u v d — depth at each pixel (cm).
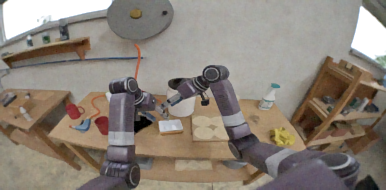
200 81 47.0
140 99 46.1
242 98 114.0
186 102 78.5
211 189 114.4
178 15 72.9
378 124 166.2
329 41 75.0
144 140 68.0
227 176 109.4
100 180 24.1
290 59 89.3
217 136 71.8
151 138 69.7
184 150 64.6
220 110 46.2
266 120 87.9
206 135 72.1
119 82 38.8
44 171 94.2
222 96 44.5
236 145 42.4
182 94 50.3
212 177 108.5
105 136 66.7
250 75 99.9
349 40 70.1
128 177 28.9
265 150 32.4
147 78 102.2
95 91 109.7
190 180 105.0
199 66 96.1
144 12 57.7
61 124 68.4
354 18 55.1
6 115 60.7
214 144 69.0
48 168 99.8
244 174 110.9
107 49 85.8
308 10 62.4
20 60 81.0
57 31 71.0
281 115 93.5
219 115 90.4
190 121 83.7
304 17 66.6
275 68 95.1
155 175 106.6
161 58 92.0
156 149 63.7
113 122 36.4
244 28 77.3
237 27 77.2
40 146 104.3
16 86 102.2
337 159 13.6
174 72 99.2
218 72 42.5
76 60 85.7
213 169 116.2
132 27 62.8
